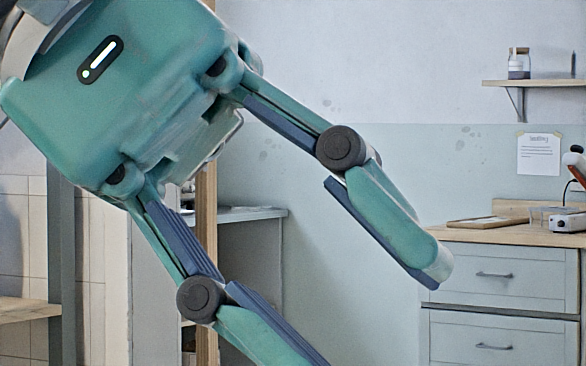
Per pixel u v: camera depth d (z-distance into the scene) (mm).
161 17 520
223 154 6645
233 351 6631
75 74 525
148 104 517
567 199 5738
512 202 5847
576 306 5122
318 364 492
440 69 6023
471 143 5957
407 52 6105
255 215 6287
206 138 544
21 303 2850
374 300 6239
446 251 499
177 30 517
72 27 530
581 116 5694
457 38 5975
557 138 5748
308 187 6400
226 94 532
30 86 530
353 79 6254
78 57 527
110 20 526
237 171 6606
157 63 517
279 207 6488
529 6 5795
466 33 5952
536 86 5792
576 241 5102
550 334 5183
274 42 6470
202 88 522
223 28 521
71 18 528
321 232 6372
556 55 5741
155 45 519
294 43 6412
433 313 5434
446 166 6024
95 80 522
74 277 2855
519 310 5266
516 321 5250
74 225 2881
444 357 5420
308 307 6425
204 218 3344
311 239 6402
